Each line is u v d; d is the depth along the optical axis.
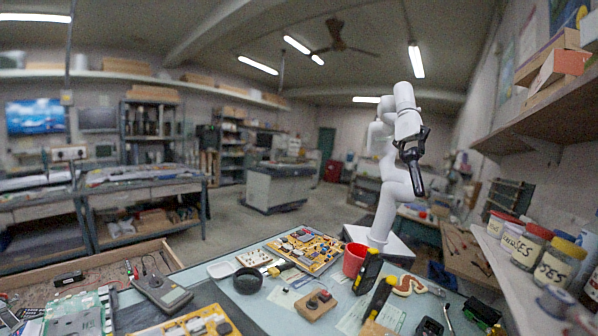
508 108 0.657
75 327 0.305
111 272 0.618
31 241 1.251
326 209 3.846
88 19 1.559
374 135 0.909
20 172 1.927
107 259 0.653
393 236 0.976
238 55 3.143
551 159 0.274
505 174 0.652
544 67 0.149
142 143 3.554
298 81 4.487
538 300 0.132
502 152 0.647
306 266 0.643
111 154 2.922
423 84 2.826
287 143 3.574
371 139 0.926
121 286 0.566
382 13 1.415
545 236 0.173
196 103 4.033
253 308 0.479
